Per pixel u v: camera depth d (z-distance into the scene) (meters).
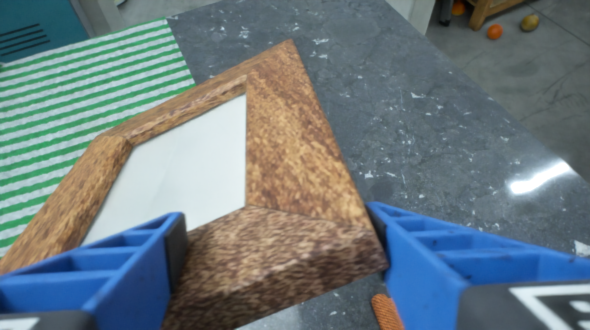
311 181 0.127
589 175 1.754
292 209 0.119
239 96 0.267
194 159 0.214
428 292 0.081
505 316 0.059
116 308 0.072
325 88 0.870
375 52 0.931
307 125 0.160
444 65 0.900
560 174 0.733
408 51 0.929
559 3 2.428
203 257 0.120
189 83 0.884
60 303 0.079
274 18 1.011
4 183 0.748
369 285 0.628
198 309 0.106
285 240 0.109
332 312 0.607
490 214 0.692
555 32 2.284
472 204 0.703
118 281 0.074
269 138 0.166
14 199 0.728
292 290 0.106
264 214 0.124
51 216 0.206
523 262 0.083
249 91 0.228
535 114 1.953
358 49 0.938
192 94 0.278
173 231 0.111
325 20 1.001
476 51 2.216
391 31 0.971
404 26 0.980
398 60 0.913
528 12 2.390
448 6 2.201
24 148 0.793
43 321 0.061
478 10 2.228
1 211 0.715
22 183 0.747
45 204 0.226
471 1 2.244
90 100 0.862
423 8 1.654
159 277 0.100
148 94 0.868
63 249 0.178
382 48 0.938
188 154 0.224
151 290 0.093
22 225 0.698
